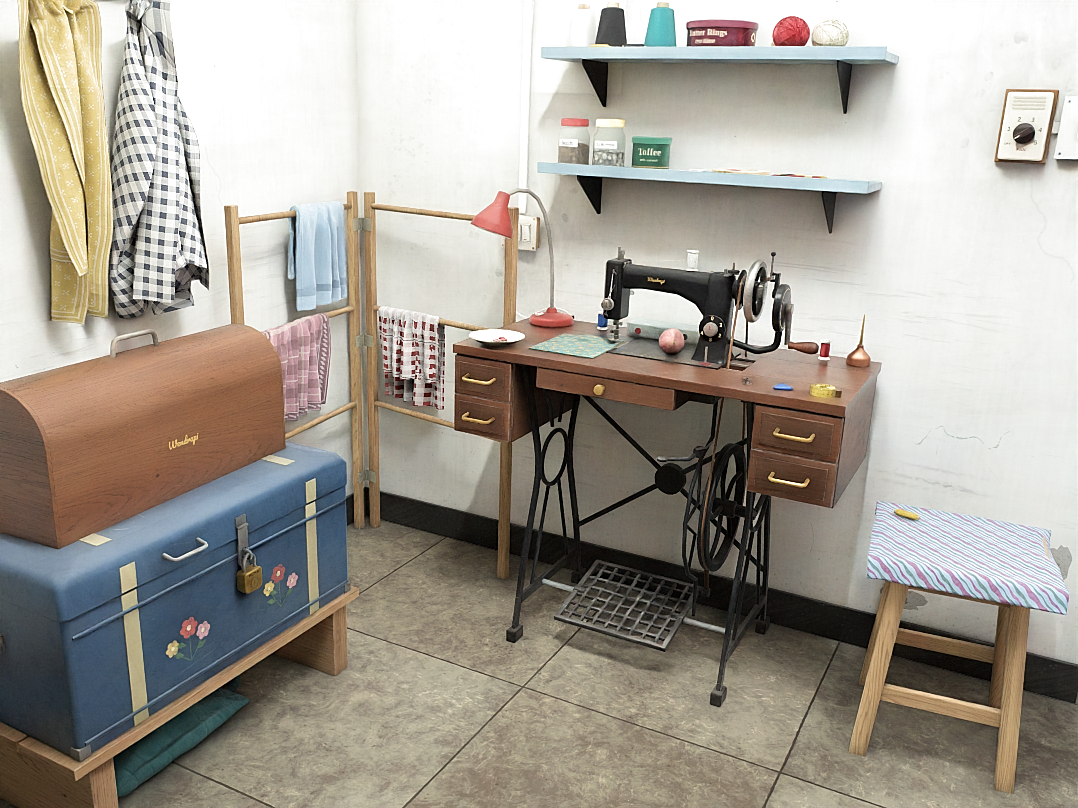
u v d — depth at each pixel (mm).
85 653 1643
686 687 2307
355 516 3100
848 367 2222
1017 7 2012
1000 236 2131
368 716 2158
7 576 1632
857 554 2462
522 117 2591
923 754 2090
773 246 2372
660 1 2356
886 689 2040
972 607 2358
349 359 3012
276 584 2055
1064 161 2040
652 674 2356
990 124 2087
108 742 1722
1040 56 2014
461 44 2637
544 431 2816
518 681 2309
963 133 2116
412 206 2841
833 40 2105
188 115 2308
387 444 3110
